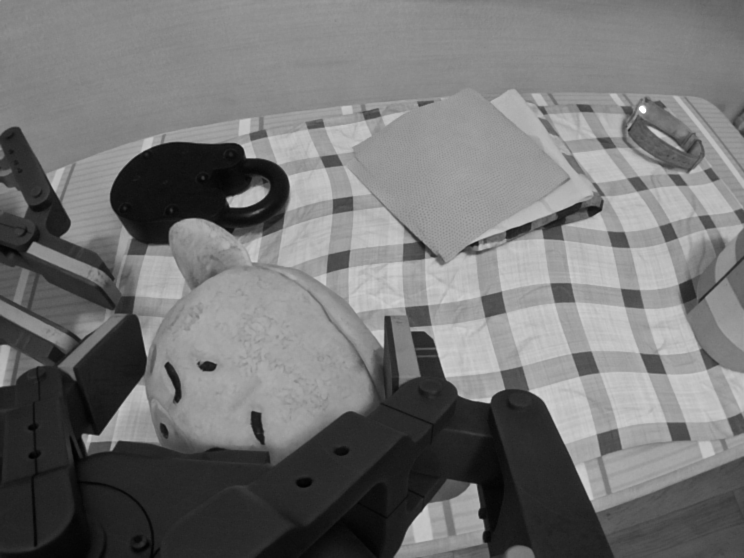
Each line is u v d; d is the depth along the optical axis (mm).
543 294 284
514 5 401
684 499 937
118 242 317
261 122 386
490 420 89
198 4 367
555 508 63
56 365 109
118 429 239
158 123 474
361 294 287
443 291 288
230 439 115
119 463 72
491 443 88
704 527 891
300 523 56
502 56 453
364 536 82
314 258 304
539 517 61
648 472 218
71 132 458
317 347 129
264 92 464
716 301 238
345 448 72
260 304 131
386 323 129
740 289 216
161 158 320
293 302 135
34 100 410
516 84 486
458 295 286
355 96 483
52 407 76
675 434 227
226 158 315
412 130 341
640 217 318
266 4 379
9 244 146
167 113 465
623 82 487
